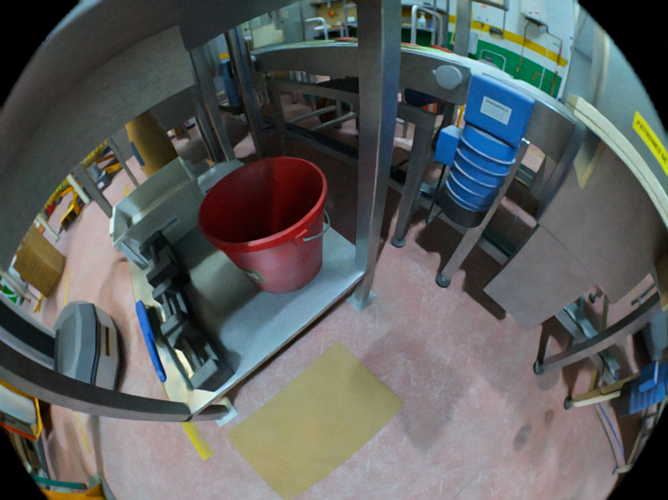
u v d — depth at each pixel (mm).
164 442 508
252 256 387
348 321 745
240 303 557
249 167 488
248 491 440
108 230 1187
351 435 544
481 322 691
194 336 458
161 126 723
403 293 783
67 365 402
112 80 122
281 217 628
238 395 626
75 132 123
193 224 714
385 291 793
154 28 95
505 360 601
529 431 432
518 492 293
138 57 127
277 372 666
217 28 273
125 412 224
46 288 878
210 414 484
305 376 652
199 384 371
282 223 646
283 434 554
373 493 431
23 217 93
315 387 632
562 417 405
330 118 1492
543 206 250
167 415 327
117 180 1685
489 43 1303
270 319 530
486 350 635
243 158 1381
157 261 529
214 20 190
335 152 912
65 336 467
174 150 850
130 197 666
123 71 126
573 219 204
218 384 425
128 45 96
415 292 781
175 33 137
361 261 566
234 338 507
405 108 468
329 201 1060
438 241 894
